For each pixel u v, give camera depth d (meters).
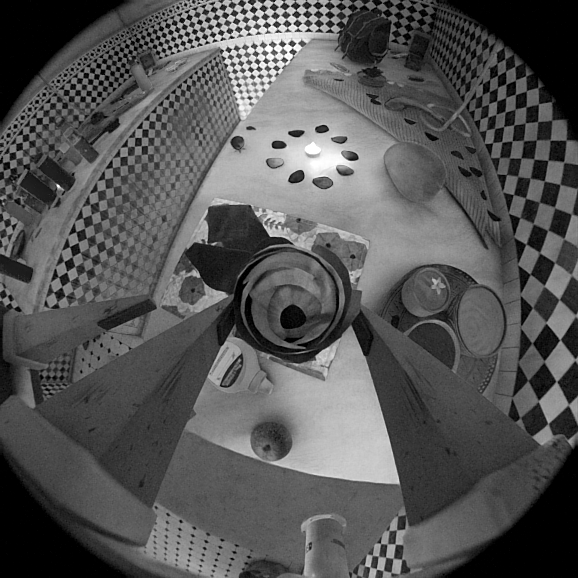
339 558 0.221
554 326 0.189
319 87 0.572
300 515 0.387
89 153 0.620
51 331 0.069
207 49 0.977
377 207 0.437
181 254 0.456
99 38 0.494
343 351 0.370
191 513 0.402
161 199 1.177
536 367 0.210
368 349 0.081
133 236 1.043
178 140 1.120
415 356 0.059
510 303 0.324
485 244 0.377
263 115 0.568
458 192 0.398
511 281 0.330
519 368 0.254
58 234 0.578
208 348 0.073
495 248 0.381
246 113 1.639
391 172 0.395
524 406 0.206
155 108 0.830
